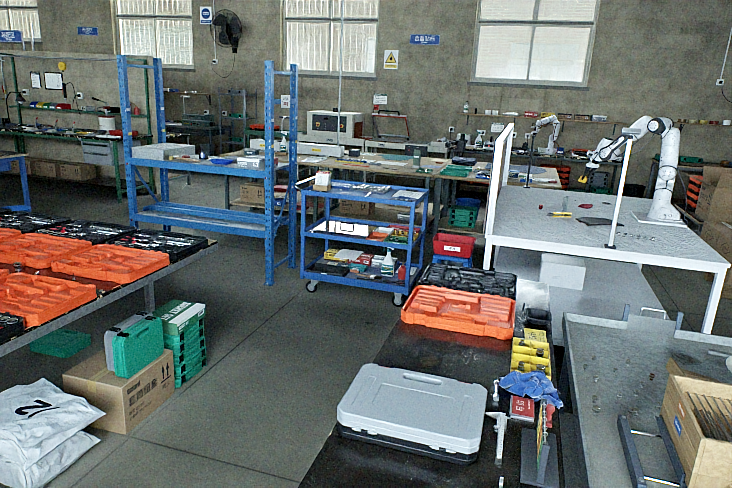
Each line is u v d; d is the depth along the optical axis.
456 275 2.591
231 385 2.972
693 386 1.633
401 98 9.054
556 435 1.462
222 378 3.037
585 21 8.068
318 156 6.433
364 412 1.393
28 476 2.082
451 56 8.646
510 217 3.648
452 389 1.521
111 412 2.501
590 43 8.137
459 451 1.316
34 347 3.201
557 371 3.300
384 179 9.509
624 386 1.978
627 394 1.925
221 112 10.115
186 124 9.584
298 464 2.384
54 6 10.596
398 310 4.084
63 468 2.227
